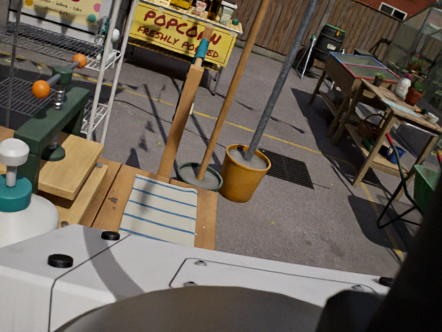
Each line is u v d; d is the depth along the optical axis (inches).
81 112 31.87
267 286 3.84
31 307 2.98
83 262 3.60
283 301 2.03
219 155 117.79
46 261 3.43
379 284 4.48
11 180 17.17
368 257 96.82
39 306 2.98
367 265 93.57
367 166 127.41
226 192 97.64
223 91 172.24
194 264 4.25
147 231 31.13
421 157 125.25
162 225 32.40
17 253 3.47
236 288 2.14
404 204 133.51
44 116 25.65
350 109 152.26
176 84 159.73
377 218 117.21
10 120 95.23
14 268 3.07
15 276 3.01
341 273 4.80
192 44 149.71
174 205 35.35
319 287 4.05
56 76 24.83
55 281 3.01
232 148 100.78
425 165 183.12
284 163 128.33
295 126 164.43
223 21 148.52
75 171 28.34
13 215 17.26
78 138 32.36
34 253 3.58
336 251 94.51
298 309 1.97
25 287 2.99
